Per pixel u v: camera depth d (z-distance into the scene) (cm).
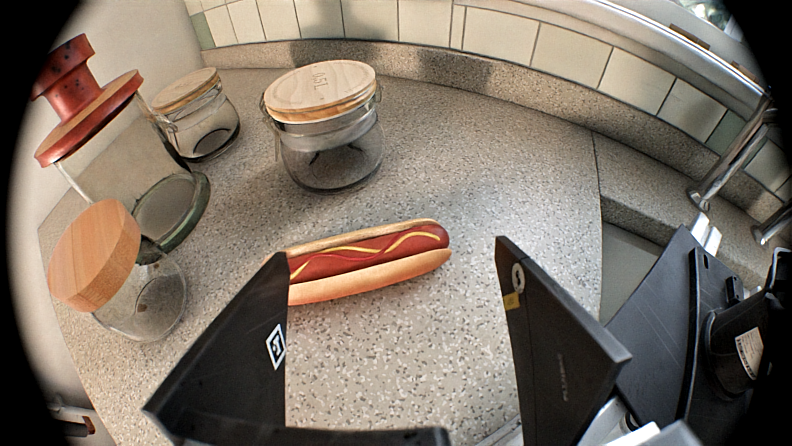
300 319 19.3
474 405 15.5
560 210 24.8
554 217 24.3
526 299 7.9
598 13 20.5
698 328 11.5
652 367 11.6
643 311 13.8
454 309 19.6
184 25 43.9
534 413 6.8
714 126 21.6
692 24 21.5
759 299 7.3
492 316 19.1
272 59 47.3
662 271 15.3
